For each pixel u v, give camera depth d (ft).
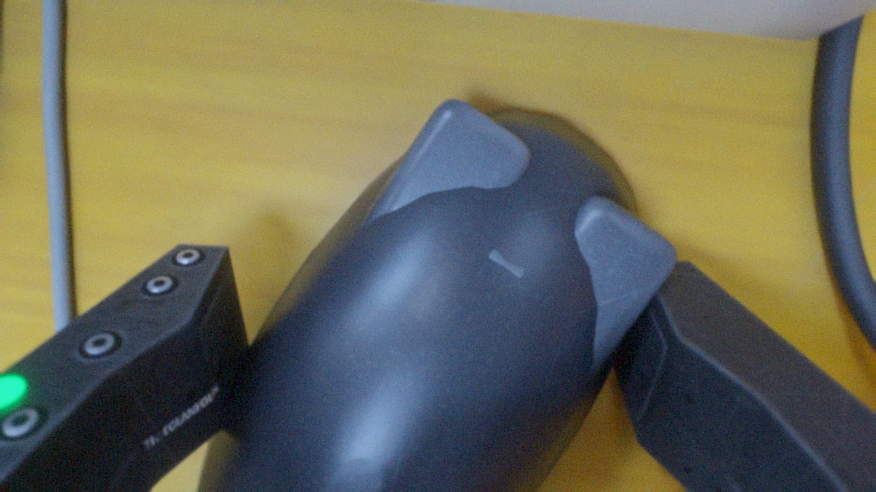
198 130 0.400
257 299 0.409
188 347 0.282
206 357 0.298
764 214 0.375
